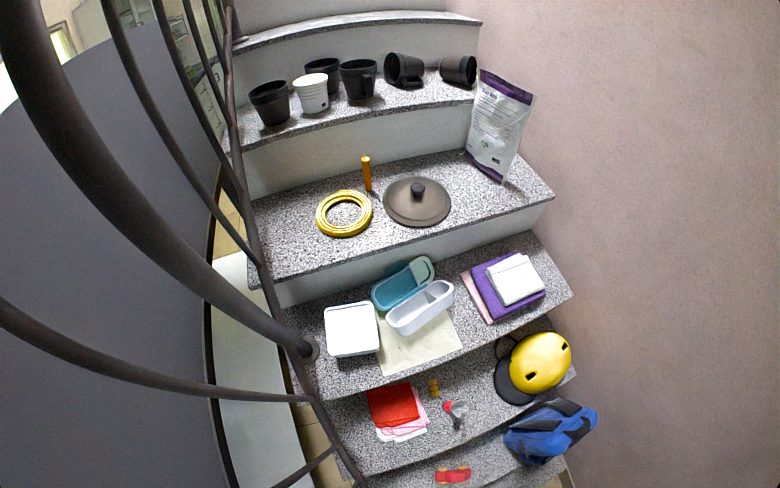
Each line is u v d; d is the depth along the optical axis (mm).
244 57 525
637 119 343
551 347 624
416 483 642
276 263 536
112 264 254
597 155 490
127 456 136
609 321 557
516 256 673
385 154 688
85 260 195
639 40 242
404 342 610
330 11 665
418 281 661
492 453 686
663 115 276
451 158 723
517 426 617
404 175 682
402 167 701
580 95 467
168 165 471
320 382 555
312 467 304
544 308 641
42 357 79
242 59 527
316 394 496
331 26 535
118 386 188
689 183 265
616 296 525
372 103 573
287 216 611
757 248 119
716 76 118
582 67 420
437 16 609
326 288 649
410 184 628
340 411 659
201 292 238
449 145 732
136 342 263
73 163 77
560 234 709
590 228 582
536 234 827
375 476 662
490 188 653
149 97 167
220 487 267
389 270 645
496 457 675
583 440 655
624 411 474
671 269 344
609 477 466
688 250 294
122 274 274
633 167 398
